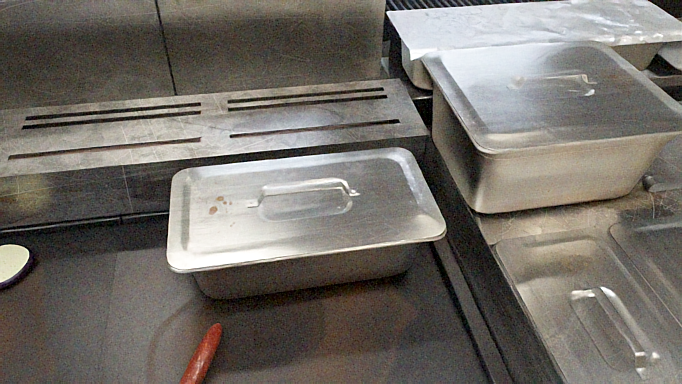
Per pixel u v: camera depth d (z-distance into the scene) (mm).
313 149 740
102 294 662
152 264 700
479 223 772
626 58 991
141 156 710
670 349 613
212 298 662
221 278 612
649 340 622
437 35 924
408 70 973
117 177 707
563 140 673
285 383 579
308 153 743
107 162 698
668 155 907
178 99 817
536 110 719
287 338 621
